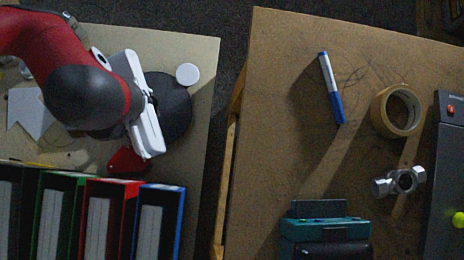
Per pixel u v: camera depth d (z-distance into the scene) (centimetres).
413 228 71.3
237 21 168.9
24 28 50.8
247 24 169.0
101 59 58.9
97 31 88.1
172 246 82.8
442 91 72.9
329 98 72.9
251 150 71.5
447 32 163.9
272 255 69.2
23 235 52.9
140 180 77.7
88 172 78.6
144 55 87.9
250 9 170.0
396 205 71.7
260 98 72.8
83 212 52.5
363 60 75.1
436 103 72.9
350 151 72.5
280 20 75.1
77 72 50.1
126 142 85.2
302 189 71.1
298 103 73.1
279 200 70.6
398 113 74.1
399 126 73.8
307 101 73.3
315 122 72.8
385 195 68.1
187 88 87.5
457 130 69.8
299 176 71.4
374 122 72.3
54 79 49.8
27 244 54.4
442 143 69.2
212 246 134.8
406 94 71.7
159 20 167.0
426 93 75.1
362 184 71.8
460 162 69.0
